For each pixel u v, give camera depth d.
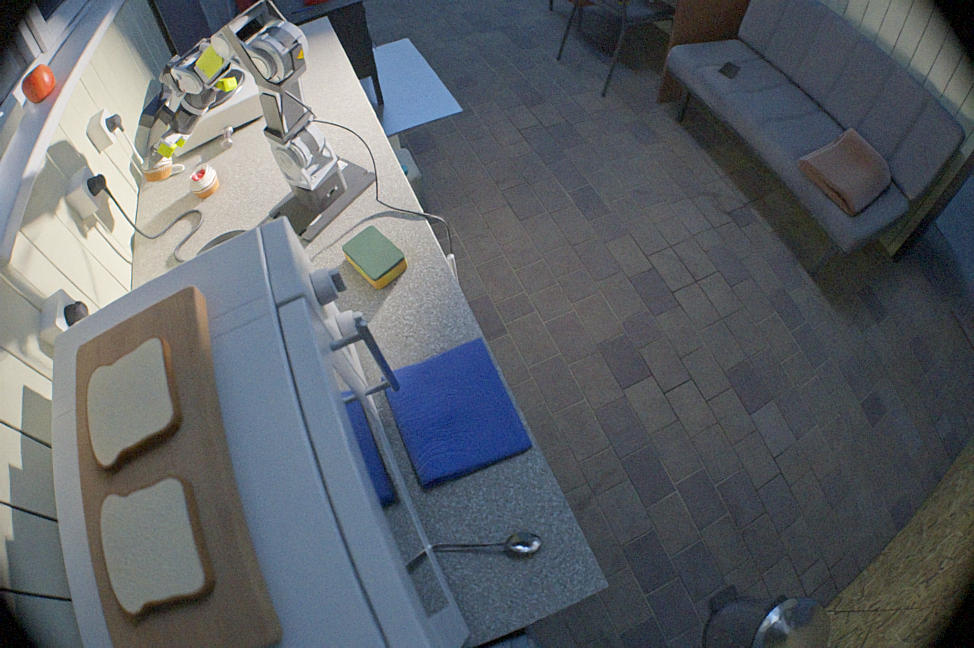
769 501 1.354
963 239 1.840
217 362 0.405
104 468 0.322
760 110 1.633
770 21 1.692
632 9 1.971
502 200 1.986
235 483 0.348
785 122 1.615
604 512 1.393
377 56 2.622
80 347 0.396
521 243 1.876
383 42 2.711
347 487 0.352
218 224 0.851
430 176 2.075
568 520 0.580
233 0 3.423
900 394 1.470
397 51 2.634
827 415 1.470
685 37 1.929
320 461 0.363
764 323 1.663
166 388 0.356
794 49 1.649
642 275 1.785
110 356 0.389
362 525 0.338
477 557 0.564
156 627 0.269
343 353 0.557
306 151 0.725
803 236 1.854
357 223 0.823
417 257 0.781
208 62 0.580
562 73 2.432
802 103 1.682
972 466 1.086
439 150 2.154
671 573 1.282
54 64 0.676
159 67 1.230
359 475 0.359
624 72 2.437
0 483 0.305
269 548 0.327
